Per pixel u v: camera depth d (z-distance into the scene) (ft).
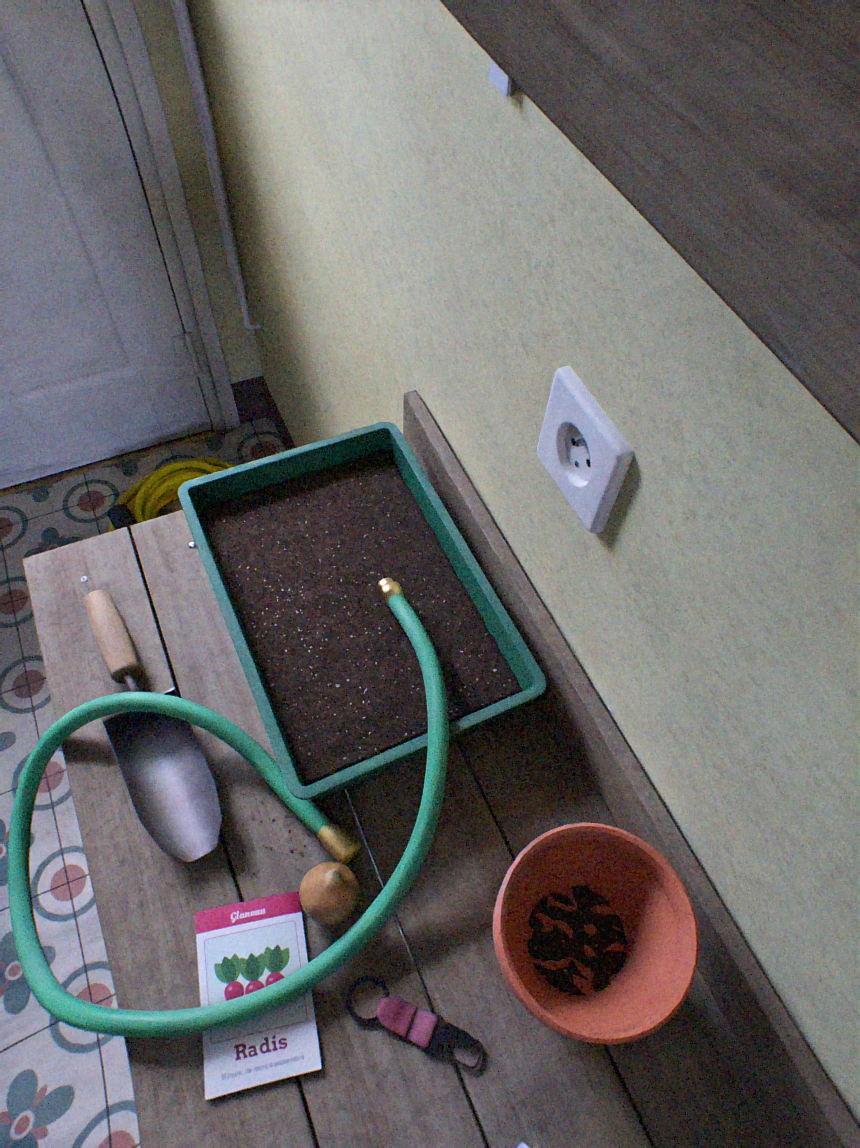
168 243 4.538
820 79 0.360
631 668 1.684
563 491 1.633
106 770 1.935
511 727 2.061
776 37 0.379
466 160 1.601
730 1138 1.608
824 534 1.024
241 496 2.291
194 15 3.640
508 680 2.007
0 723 4.590
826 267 0.300
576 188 1.277
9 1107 3.643
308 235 3.033
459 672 2.006
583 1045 1.676
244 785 1.937
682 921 1.525
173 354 5.190
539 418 1.689
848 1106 1.474
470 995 1.716
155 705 1.891
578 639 1.897
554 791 1.976
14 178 3.950
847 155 0.328
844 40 0.377
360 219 2.372
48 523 5.374
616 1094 1.631
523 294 1.569
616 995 1.558
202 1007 1.621
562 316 1.457
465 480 2.209
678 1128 1.609
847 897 1.240
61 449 5.423
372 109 1.982
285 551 2.173
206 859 1.836
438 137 1.685
